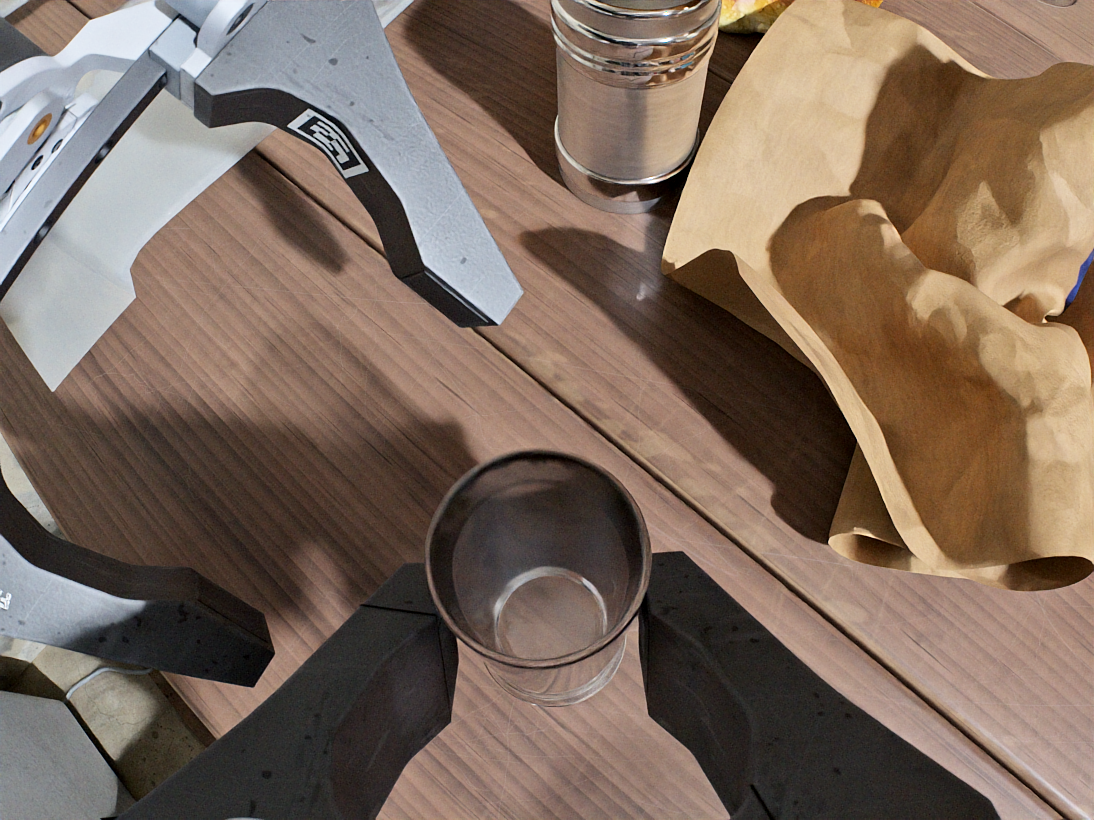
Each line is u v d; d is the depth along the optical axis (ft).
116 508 0.809
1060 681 0.685
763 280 0.632
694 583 0.477
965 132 0.837
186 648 0.457
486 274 0.523
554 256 0.910
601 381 0.845
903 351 0.726
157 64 0.448
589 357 0.856
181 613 0.455
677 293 0.884
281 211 0.957
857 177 0.912
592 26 0.684
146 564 0.782
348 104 0.477
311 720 0.377
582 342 0.864
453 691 0.511
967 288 0.666
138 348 0.889
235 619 0.487
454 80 1.034
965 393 0.660
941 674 0.702
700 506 0.791
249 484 0.815
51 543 0.472
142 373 0.875
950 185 0.777
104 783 2.932
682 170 0.880
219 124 0.513
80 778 2.784
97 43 0.428
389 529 0.790
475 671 0.731
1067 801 0.635
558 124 0.895
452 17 1.091
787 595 0.746
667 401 0.832
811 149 0.899
